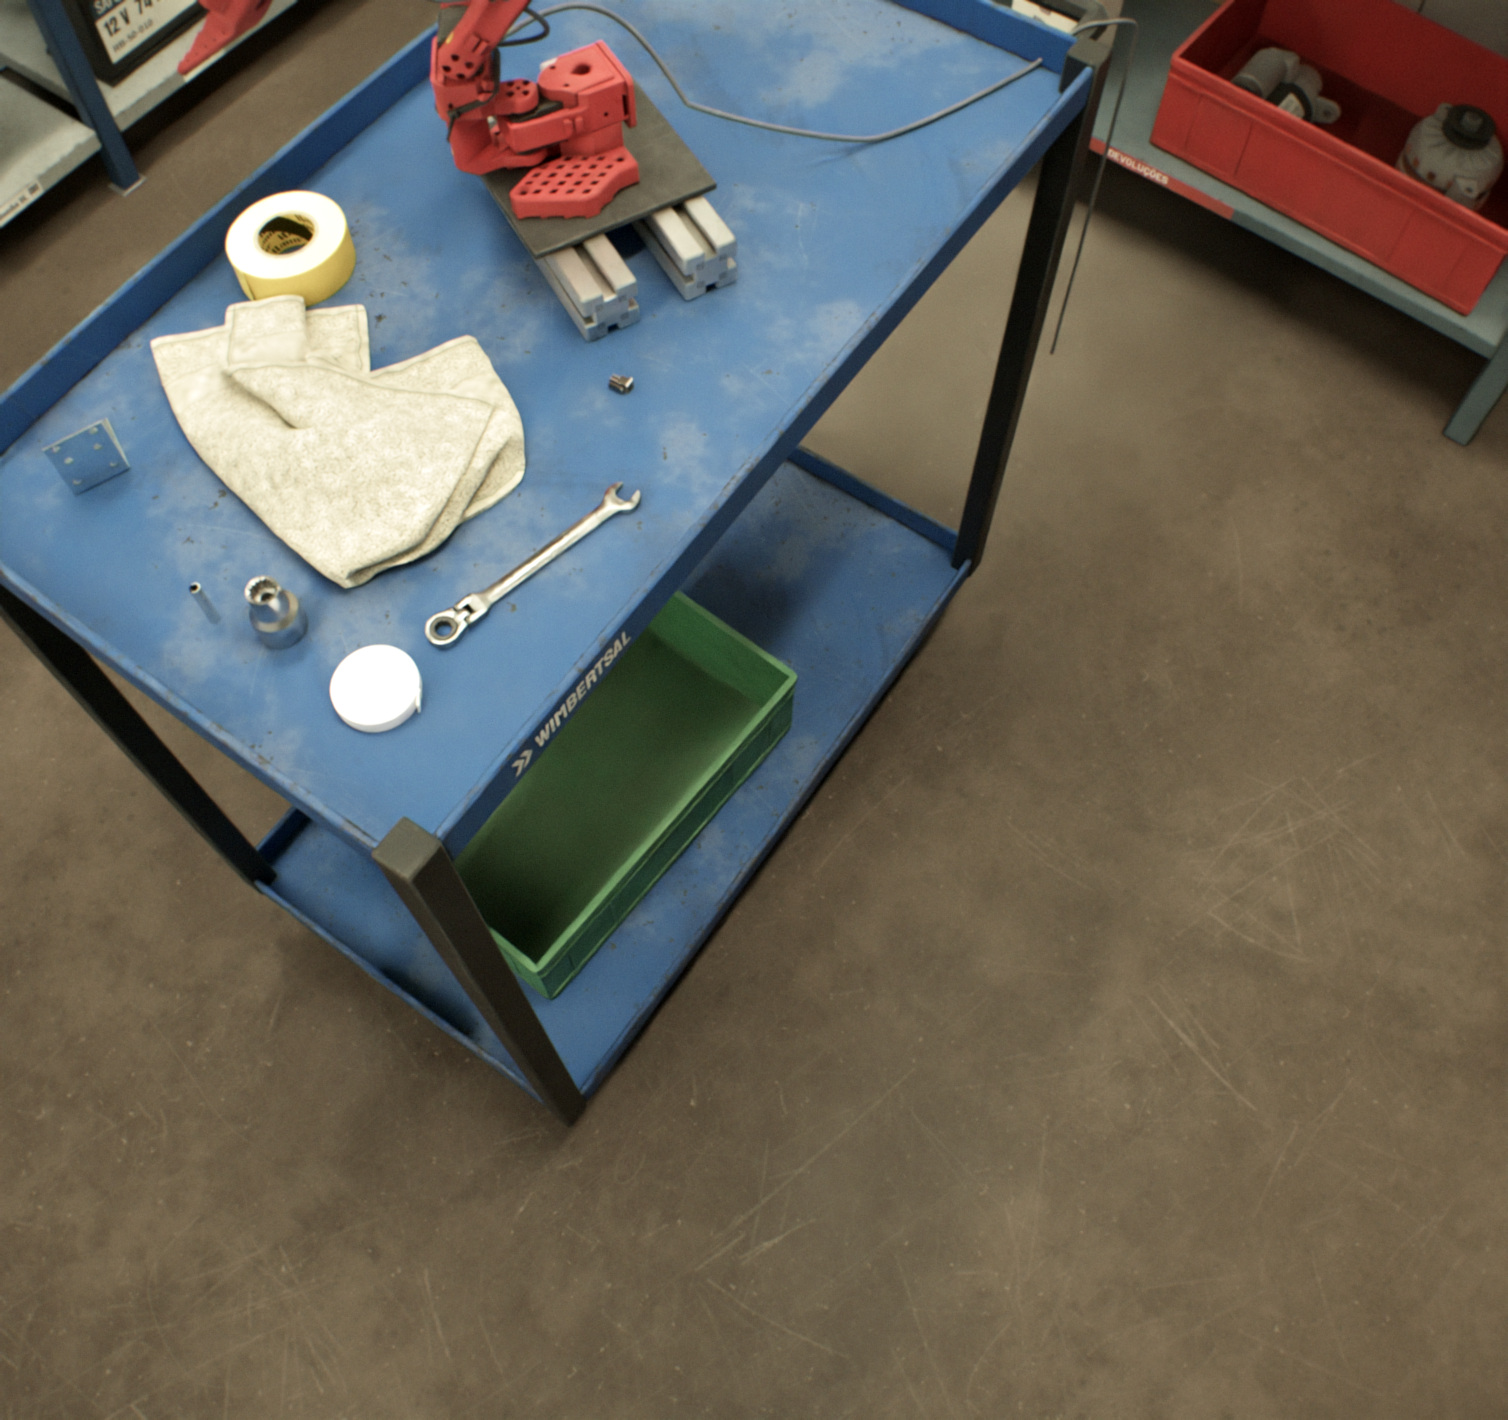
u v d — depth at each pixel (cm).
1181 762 167.8
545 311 93.5
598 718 155.5
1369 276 179.3
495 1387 136.7
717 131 101.5
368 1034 153.2
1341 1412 134.7
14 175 197.3
